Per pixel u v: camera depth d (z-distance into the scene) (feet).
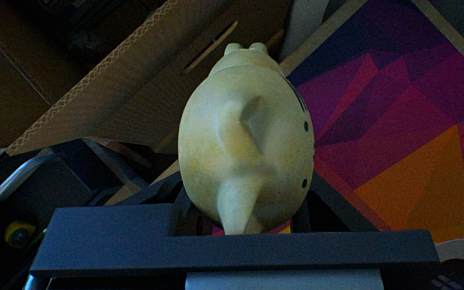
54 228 0.287
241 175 0.299
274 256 0.251
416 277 0.254
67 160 2.656
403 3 0.980
